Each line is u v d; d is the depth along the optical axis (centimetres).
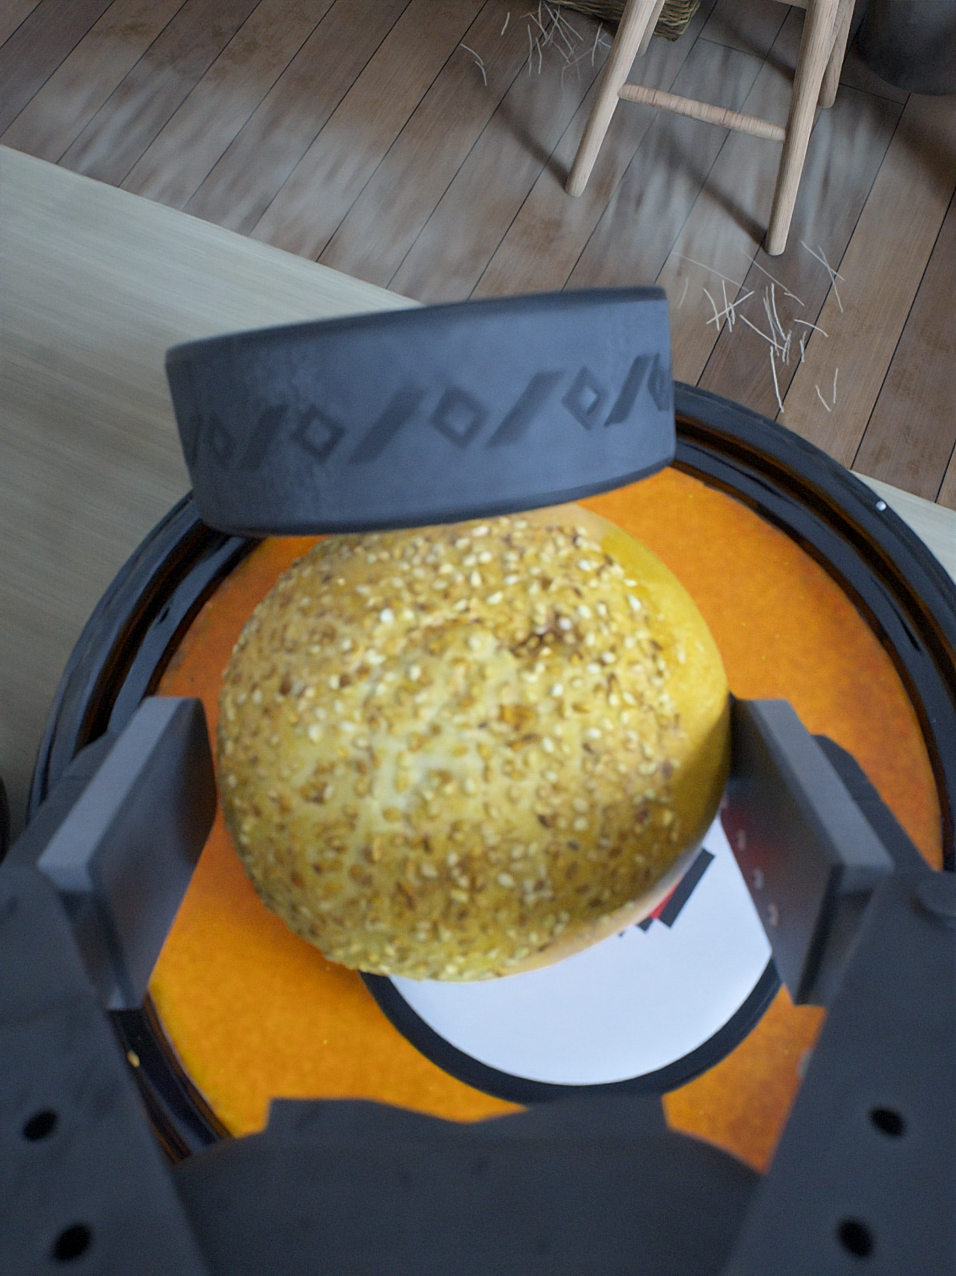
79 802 9.6
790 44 132.6
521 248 121.3
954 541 22.5
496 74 131.4
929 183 123.9
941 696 15.9
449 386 9.6
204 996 15.0
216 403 10.5
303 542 17.6
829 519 16.9
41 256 25.8
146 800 10.0
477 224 122.7
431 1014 12.4
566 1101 6.5
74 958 7.5
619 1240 5.5
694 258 120.3
